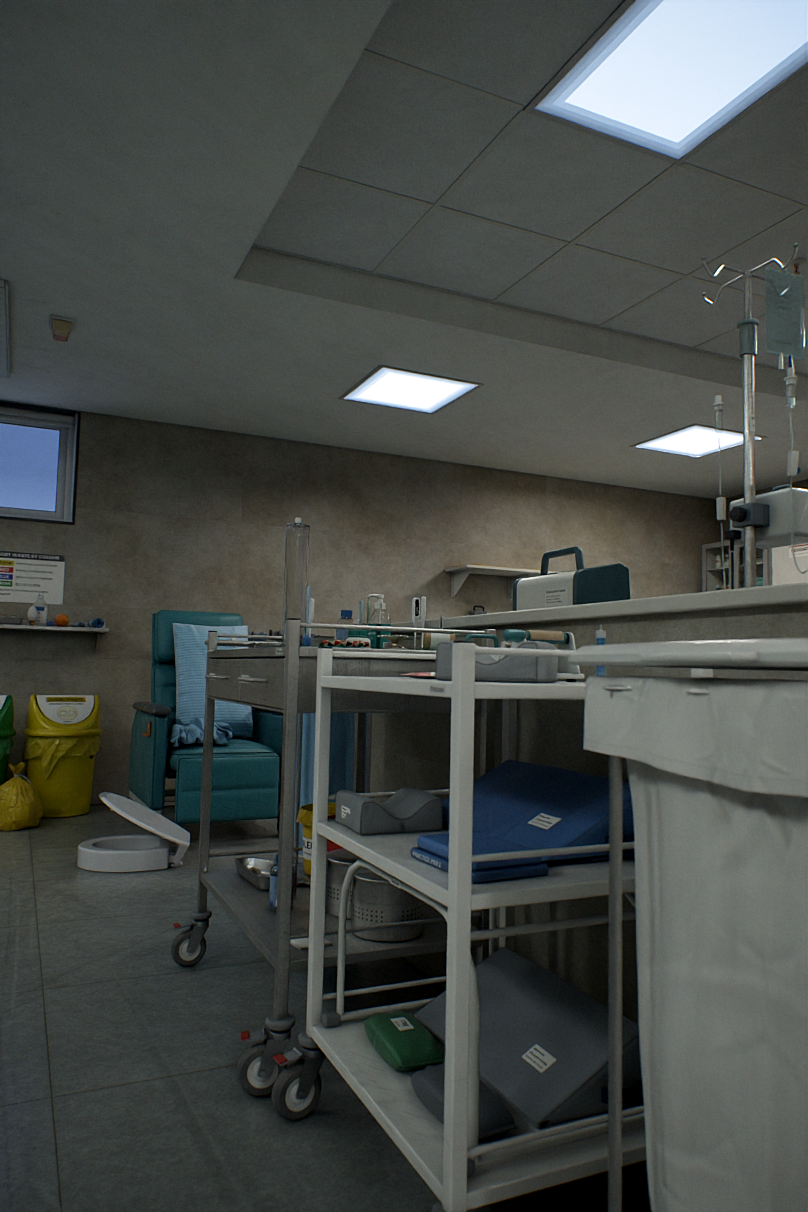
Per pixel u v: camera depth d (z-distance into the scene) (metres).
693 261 3.446
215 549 5.474
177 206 2.841
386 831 1.535
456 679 1.154
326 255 3.464
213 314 3.708
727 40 2.242
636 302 3.837
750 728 0.739
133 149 2.531
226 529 5.512
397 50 2.308
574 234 3.256
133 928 2.723
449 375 4.408
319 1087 1.613
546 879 1.228
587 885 1.215
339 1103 1.657
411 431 5.460
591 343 4.099
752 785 0.732
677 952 0.857
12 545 4.970
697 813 0.834
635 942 1.586
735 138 2.653
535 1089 1.331
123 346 4.106
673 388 4.531
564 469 6.387
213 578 5.457
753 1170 0.758
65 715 4.710
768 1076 0.748
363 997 2.194
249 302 3.578
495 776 1.722
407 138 2.691
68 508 5.207
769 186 2.908
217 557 5.476
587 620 1.772
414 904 1.868
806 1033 0.719
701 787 0.822
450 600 6.178
